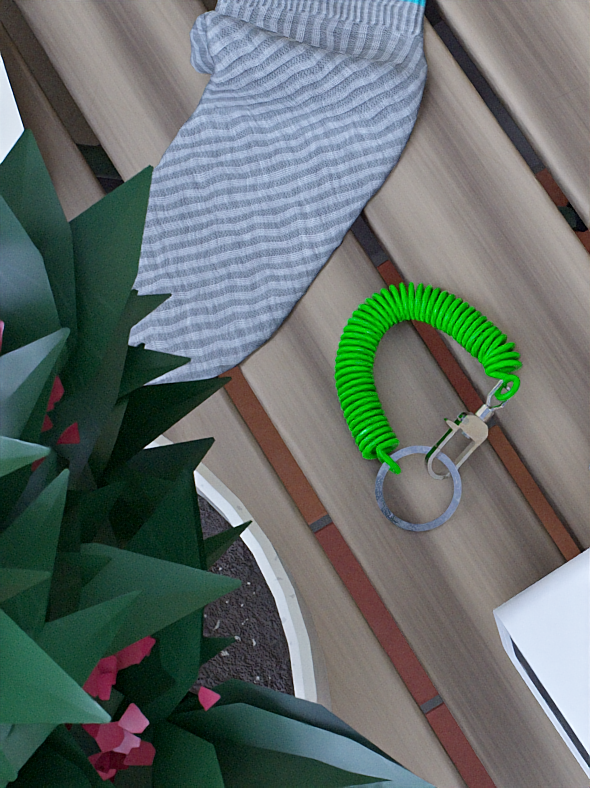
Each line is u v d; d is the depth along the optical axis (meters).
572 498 0.621
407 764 0.596
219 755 0.366
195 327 0.637
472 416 0.617
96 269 0.350
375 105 0.652
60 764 0.340
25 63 0.675
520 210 0.652
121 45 0.675
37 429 0.311
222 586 0.348
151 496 0.408
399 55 0.664
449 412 0.631
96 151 0.963
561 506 0.621
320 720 0.367
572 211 1.399
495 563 0.615
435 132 0.662
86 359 0.344
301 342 0.640
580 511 0.619
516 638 0.536
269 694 0.369
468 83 0.668
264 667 0.475
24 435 0.311
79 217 0.351
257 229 0.648
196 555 0.364
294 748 0.366
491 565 0.615
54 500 0.306
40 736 0.302
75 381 0.344
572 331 0.639
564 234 0.649
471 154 0.659
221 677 0.474
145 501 0.408
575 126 0.662
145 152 0.662
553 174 0.666
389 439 0.615
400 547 0.617
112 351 0.373
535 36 0.673
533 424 0.629
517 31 0.674
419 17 0.672
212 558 0.406
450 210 0.653
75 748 0.342
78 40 0.676
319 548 0.618
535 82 0.668
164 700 0.371
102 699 0.339
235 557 0.482
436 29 1.470
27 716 0.277
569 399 0.631
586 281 0.644
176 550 0.368
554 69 0.669
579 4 0.677
